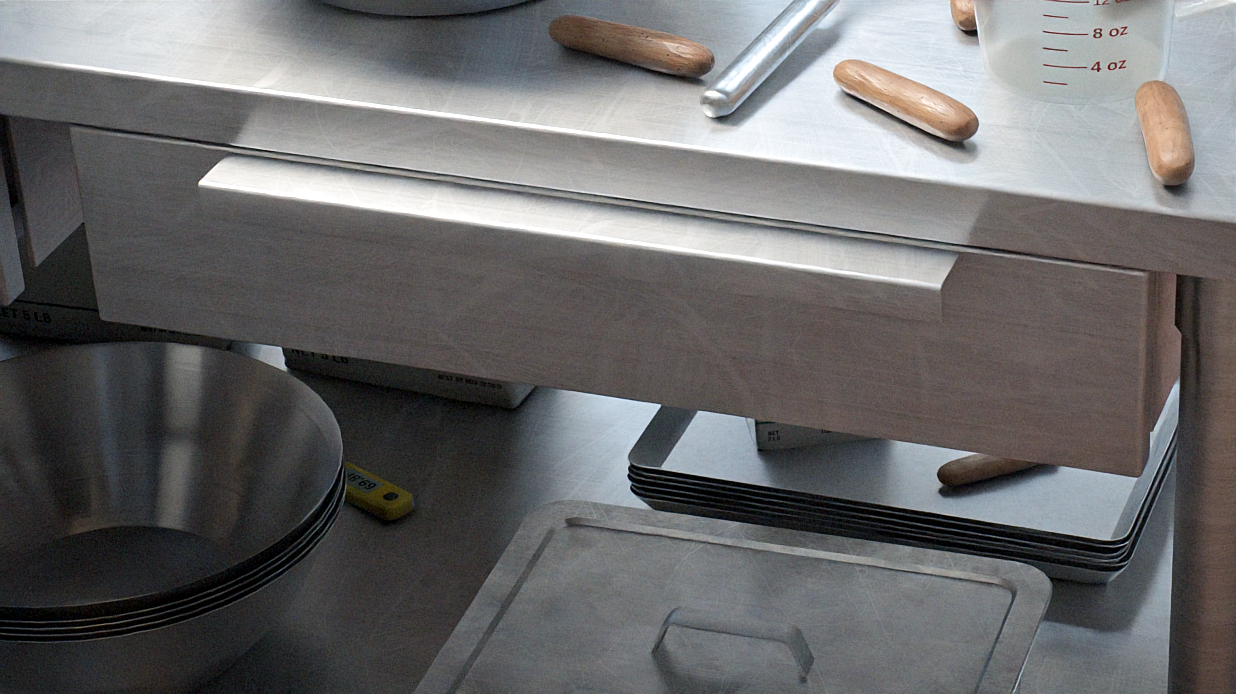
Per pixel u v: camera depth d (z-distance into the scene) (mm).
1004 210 1619
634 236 1662
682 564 2186
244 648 2195
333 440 2237
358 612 2299
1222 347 1670
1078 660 2239
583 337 1742
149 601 2094
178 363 2333
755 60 1694
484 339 1762
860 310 1637
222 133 1734
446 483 2428
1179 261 1605
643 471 2362
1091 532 2312
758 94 1699
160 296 1812
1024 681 2221
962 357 1678
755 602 2150
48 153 1868
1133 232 1604
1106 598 2297
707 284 1656
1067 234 1616
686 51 1704
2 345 2601
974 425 1699
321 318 1787
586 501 2243
